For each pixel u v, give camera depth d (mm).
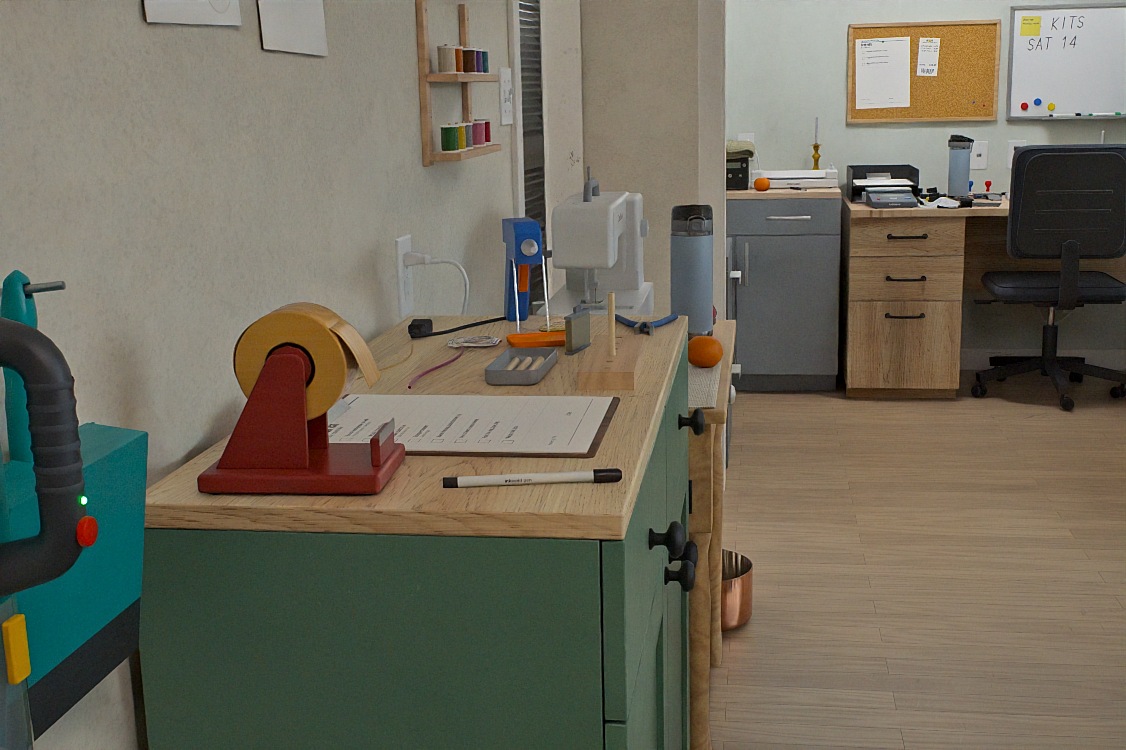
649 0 3856
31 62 976
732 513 3913
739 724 2625
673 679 1756
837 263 5244
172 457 1215
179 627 1098
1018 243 4934
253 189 1403
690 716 2159
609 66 3911
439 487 1100
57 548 708
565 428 1263
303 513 1060
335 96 1670
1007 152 5559
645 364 1564
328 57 1642
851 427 4849
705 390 2132
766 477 4262
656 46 3880
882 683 2788
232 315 1350
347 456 1132
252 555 1074
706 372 2265
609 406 1351
